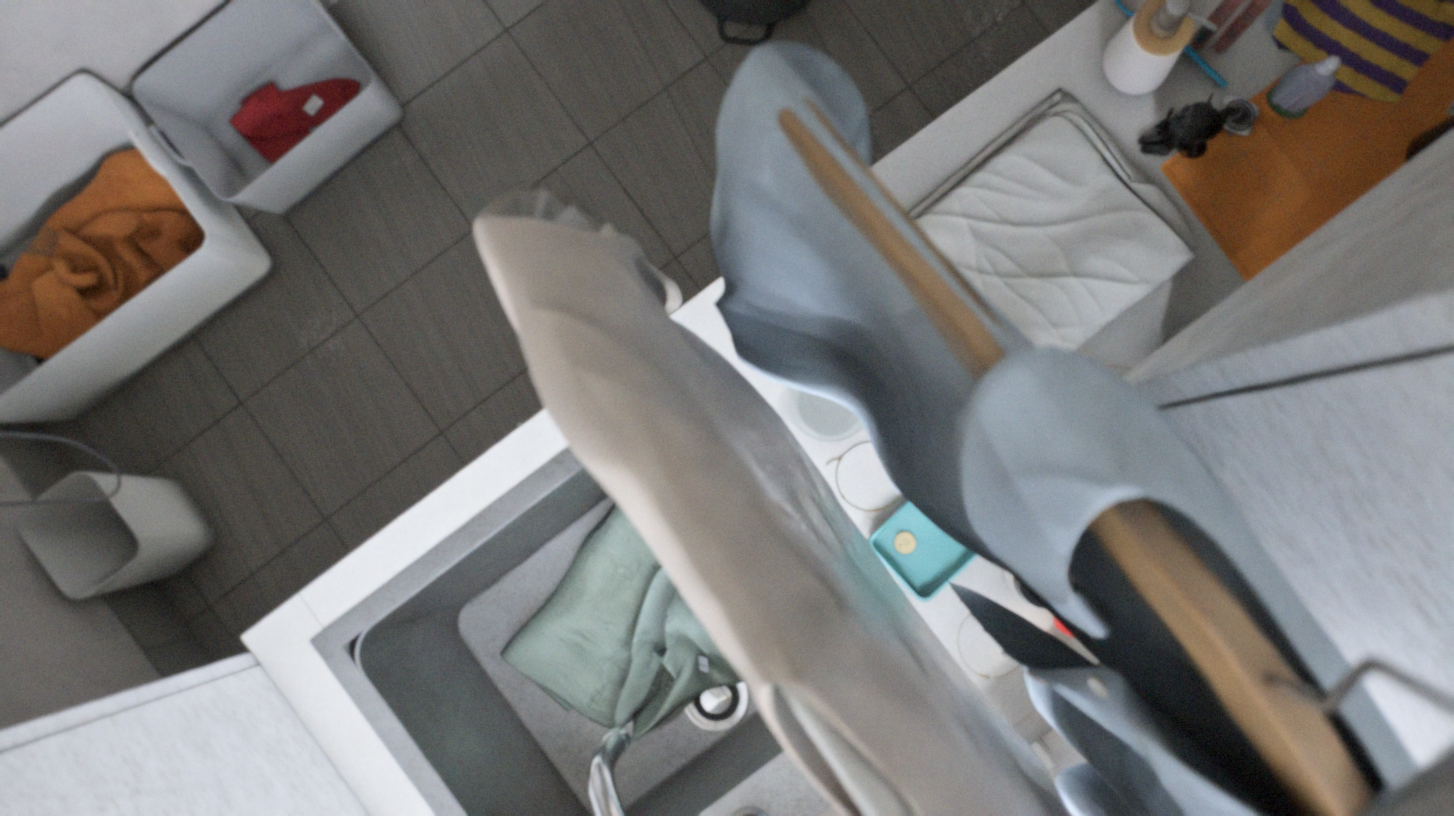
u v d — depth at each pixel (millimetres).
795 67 390
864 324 482
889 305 341
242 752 1057
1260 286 567
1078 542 473
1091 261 1139
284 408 2095
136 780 912
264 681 1167
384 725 1174
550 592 1445
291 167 1953
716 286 1189
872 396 762
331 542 2089
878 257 317
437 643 1370
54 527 1905
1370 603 465
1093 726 720
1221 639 259
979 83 2114
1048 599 345
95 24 1799
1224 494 296
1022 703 1178
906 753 288
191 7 1900
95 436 2093
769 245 412
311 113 2094
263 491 2091
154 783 928
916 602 1181
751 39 2051
